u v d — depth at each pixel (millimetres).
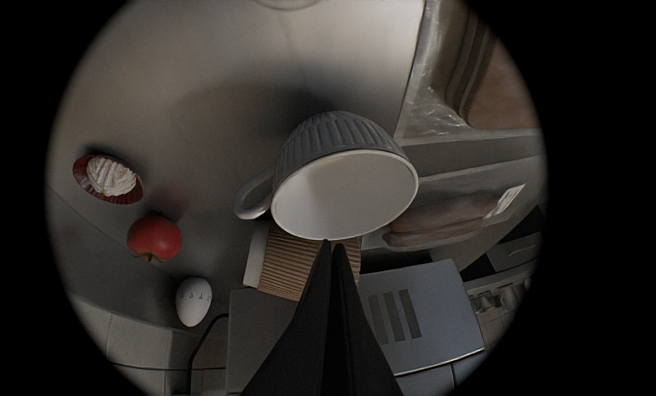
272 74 136
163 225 220
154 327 345
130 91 133
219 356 549
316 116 135
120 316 271
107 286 250
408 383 287
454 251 429
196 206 235
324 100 153
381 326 342
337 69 137
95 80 122
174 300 386
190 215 247
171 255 230
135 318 286
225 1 103
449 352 302
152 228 211
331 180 191
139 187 199
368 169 175
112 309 249
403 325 341
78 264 213
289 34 119
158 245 211
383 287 383
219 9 105
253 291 407
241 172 201
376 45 126
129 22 101
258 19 111
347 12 111
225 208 242
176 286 401
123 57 115
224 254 335
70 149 159
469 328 318
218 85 138
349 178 186
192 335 452
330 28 118
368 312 361
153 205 228
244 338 358
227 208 243
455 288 362
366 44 125
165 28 108
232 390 310
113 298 255
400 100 157
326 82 143
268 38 119
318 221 175
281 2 106
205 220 258
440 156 206
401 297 367
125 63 118
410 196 135
